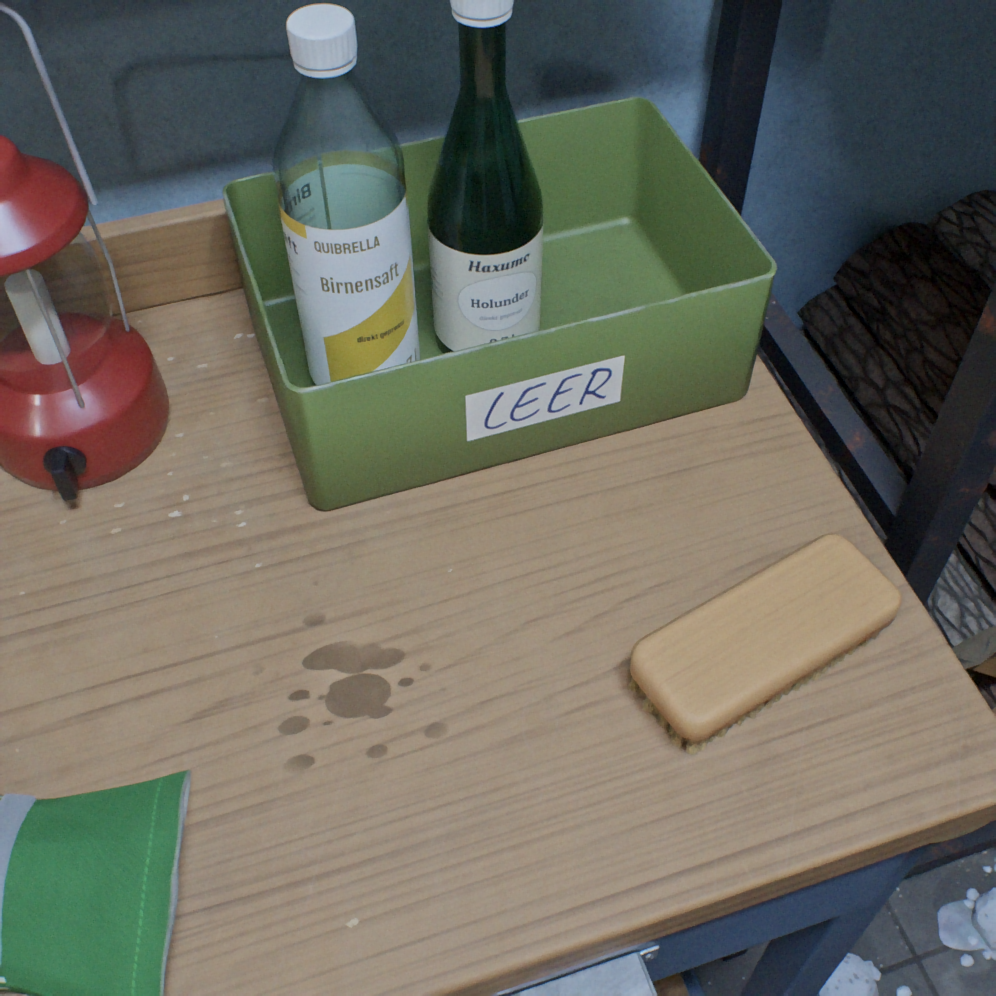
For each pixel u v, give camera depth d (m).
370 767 0.615
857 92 0.919
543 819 0.597
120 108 0.735
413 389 0.661
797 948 0.883
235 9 0.711
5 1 0.664
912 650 0.658
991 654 0.902
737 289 0.689
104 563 0.697
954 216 0.998
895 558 0.757
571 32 0.797
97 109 0.731
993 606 0.872
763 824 0.595
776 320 0.866
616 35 0.810
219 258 0.821
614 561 0.697
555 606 0.677
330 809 0.601
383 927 0.563
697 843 0.589
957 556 0.899
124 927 0.534
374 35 0.753
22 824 0.546
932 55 0.914
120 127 0.745
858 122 0.943
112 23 0.693
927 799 0.603
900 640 0.662
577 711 0.635
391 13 0.745
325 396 0.642
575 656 0.657
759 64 0.805
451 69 0.789
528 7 0.772
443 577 0.690
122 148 0.756
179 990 0.545
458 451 0.715
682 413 0.763
